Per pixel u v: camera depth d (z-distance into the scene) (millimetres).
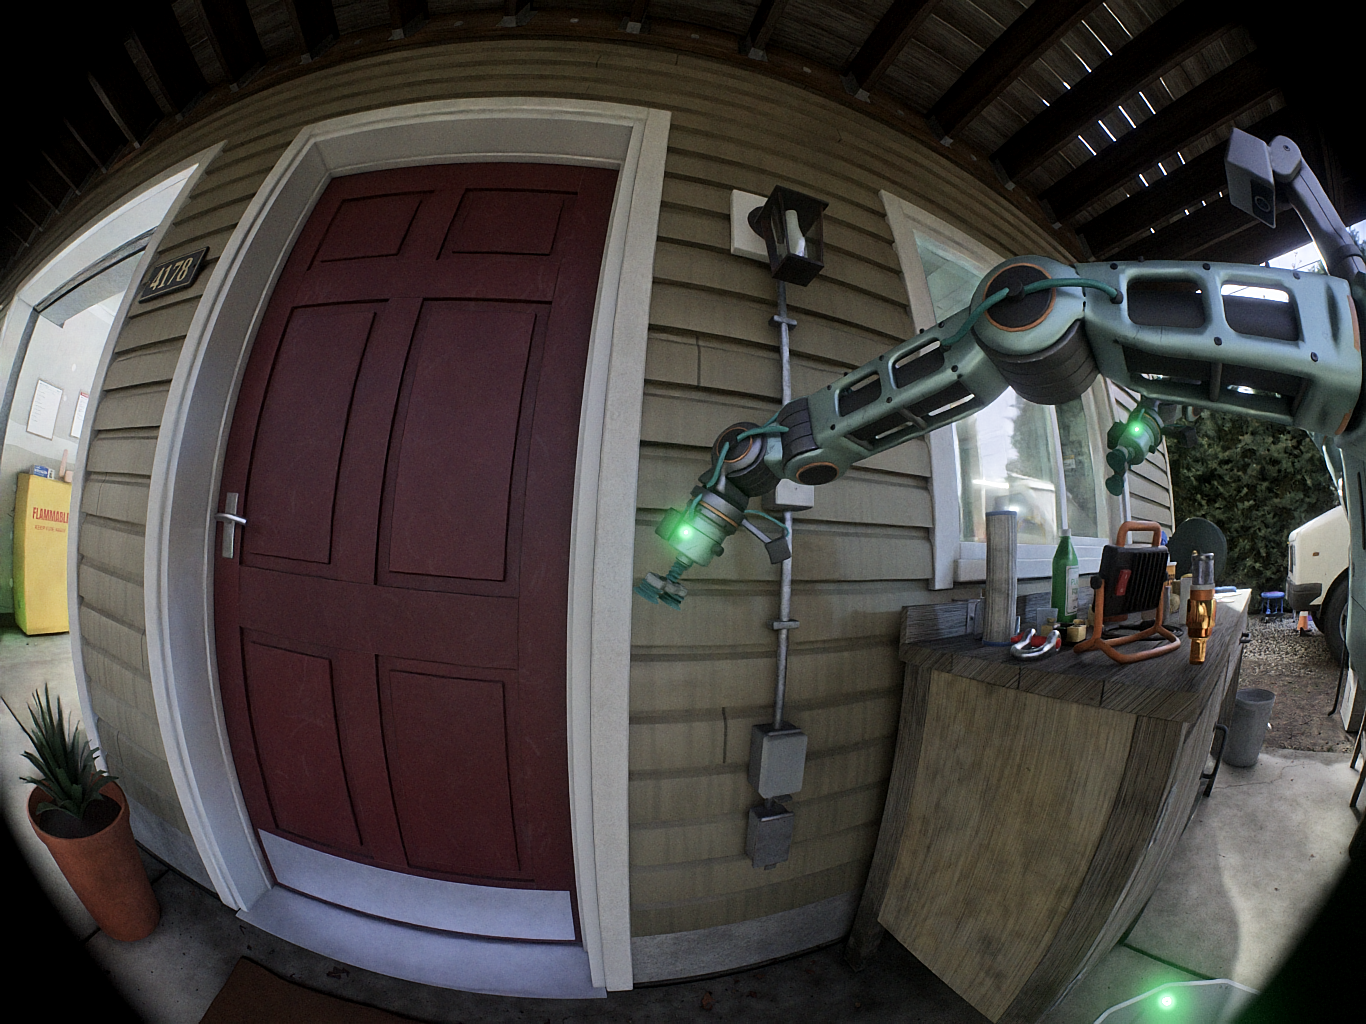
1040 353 206
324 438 683
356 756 624
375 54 600
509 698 745
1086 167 929
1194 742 233
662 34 788
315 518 664
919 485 852
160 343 426
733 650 710
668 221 753
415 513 727
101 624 298
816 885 681
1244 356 77
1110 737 298
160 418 420
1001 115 923
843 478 791
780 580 746
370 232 733
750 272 787
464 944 575
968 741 530
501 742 718
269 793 538
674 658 677
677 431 706
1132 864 186
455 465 756
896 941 626
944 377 280
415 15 535
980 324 243
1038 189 1229
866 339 846
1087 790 302
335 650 656
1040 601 838
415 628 701
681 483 701
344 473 700
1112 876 203
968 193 1115
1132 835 208
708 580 713
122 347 354
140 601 371
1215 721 310
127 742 279
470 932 609
